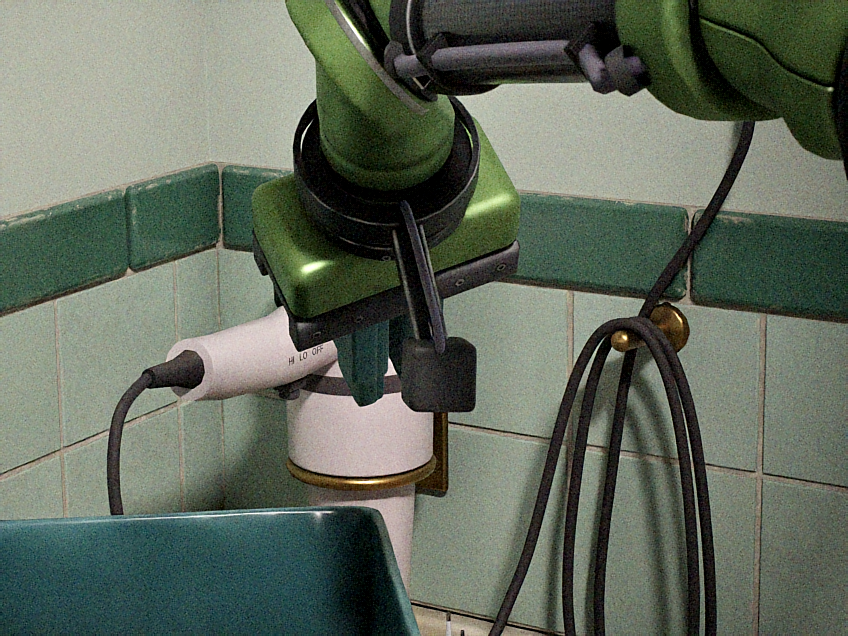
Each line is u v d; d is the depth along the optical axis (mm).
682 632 1188
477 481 1246
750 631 1165
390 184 782
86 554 902
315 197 793
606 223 1162
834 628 1136
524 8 627
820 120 494
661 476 1177
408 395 766
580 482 1170
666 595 1190
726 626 1172
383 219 786
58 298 1206
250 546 905
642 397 1174
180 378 1054
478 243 833
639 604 1200
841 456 1115
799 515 1135
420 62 673
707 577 1127
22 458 1192
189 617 909
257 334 1098
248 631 911
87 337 1229
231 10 1291
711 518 1165
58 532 900
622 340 1109
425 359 761
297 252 814
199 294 1315
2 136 1163
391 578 824
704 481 1119
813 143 503
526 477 1227
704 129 1132
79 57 1210
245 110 1300
